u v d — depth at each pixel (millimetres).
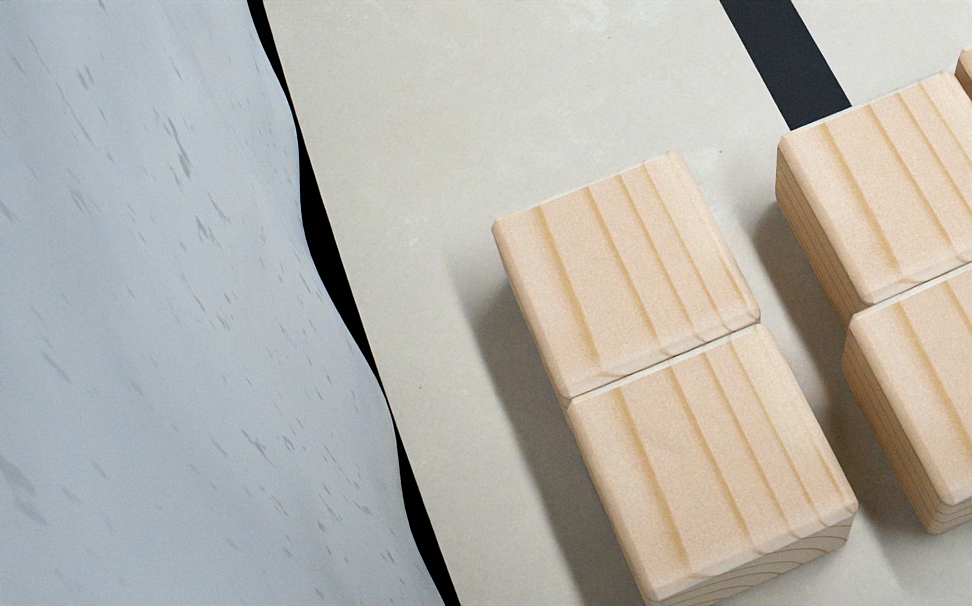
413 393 481
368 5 580
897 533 449
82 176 202
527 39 568
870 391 448
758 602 437
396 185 530
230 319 282
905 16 571
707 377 434
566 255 459
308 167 1417
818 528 407
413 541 445
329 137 543
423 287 505
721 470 416
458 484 462
